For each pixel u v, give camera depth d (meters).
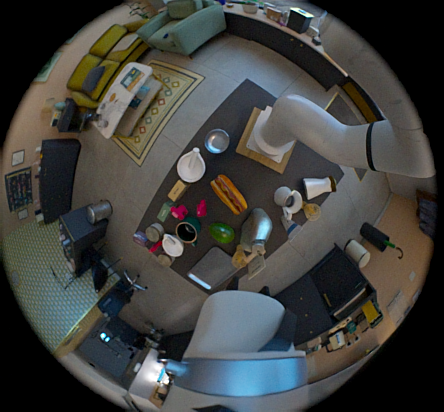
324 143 0.165
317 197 0.448
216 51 0.880
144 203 1.513
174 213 0.462
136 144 1.327
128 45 0.549
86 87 0.652
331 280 0.958
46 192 1.066
